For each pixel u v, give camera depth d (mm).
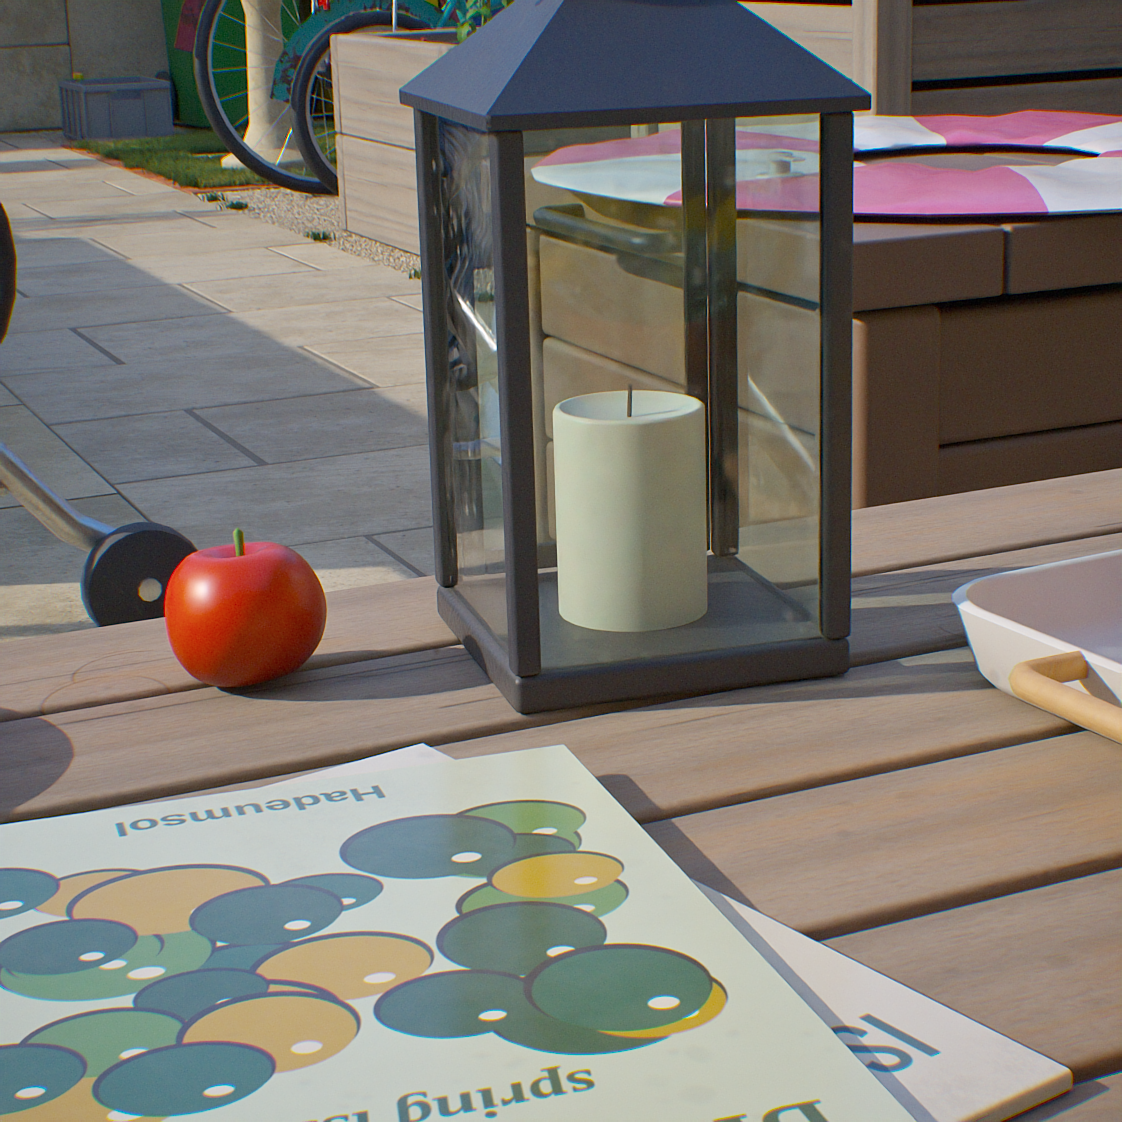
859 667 813
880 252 1306
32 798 711
